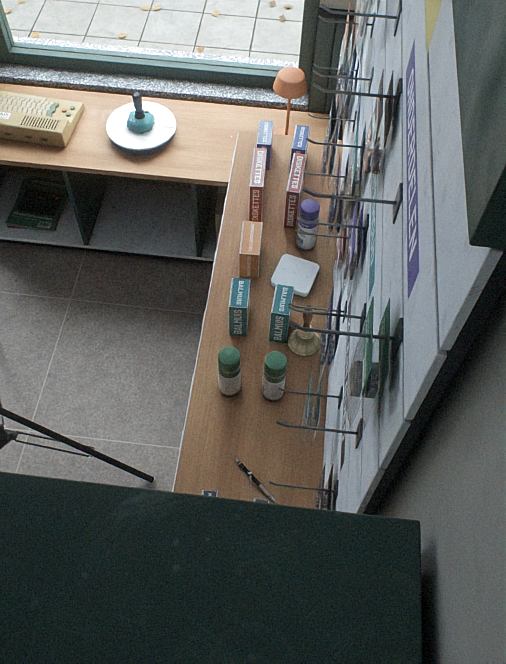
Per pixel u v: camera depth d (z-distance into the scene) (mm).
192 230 2894
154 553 585
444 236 542
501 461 454
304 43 2464
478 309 467
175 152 2476
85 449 2251
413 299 645
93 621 555
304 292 1752
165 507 607
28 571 575
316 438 1559
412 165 730
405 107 832
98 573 575
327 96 2556
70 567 577
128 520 600
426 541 634
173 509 606
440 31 655
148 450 2455
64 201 2944
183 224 2911
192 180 2415
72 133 2517
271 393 1572
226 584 573
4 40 2598
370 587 574
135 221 2913
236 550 588
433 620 580
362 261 1133
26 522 597
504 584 425
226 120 2573
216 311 1739
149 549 587
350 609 565
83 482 617
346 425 1105
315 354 1678
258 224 1766
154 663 540
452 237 515
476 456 510
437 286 560
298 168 1813
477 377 529
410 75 815
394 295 760
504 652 412
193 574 577
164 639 549
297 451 1541
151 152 2456
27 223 2874
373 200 807
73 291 2820
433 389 572
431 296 566
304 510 608
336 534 597
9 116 2453
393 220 814
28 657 540
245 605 564
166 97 2645
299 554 587
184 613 560
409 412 614
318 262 1831
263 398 1610
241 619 559
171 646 547
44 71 2670
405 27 912
